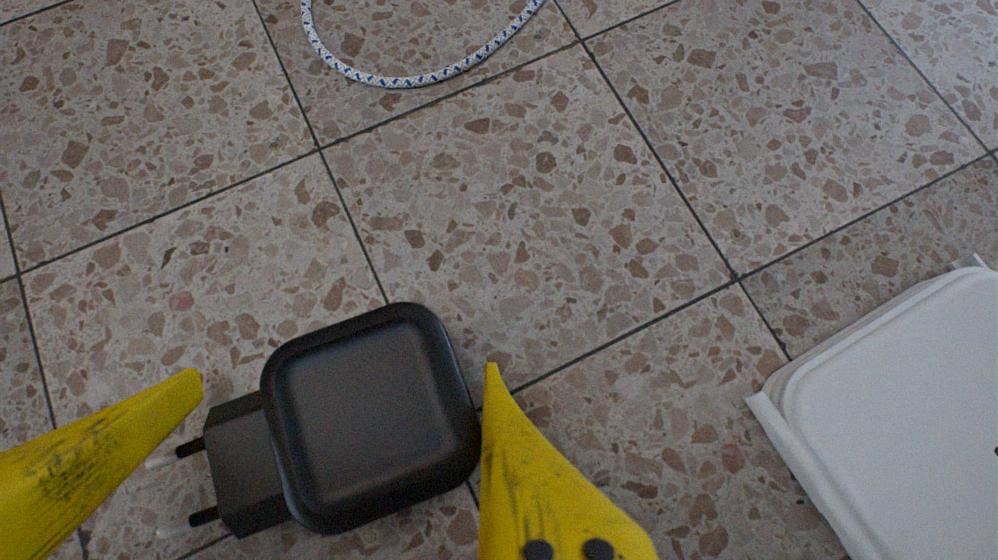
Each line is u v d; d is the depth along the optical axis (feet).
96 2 0.643
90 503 0.350
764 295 0.532
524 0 0.641
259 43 0.625
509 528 0.249
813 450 0.437
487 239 0.551
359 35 0.627
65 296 0.535
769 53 0.617
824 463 0.432
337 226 0.556
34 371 0.513
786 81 0.606
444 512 0.475
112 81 0.610
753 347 0.517
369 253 0.547
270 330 0.524
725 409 0.500
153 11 0.639
